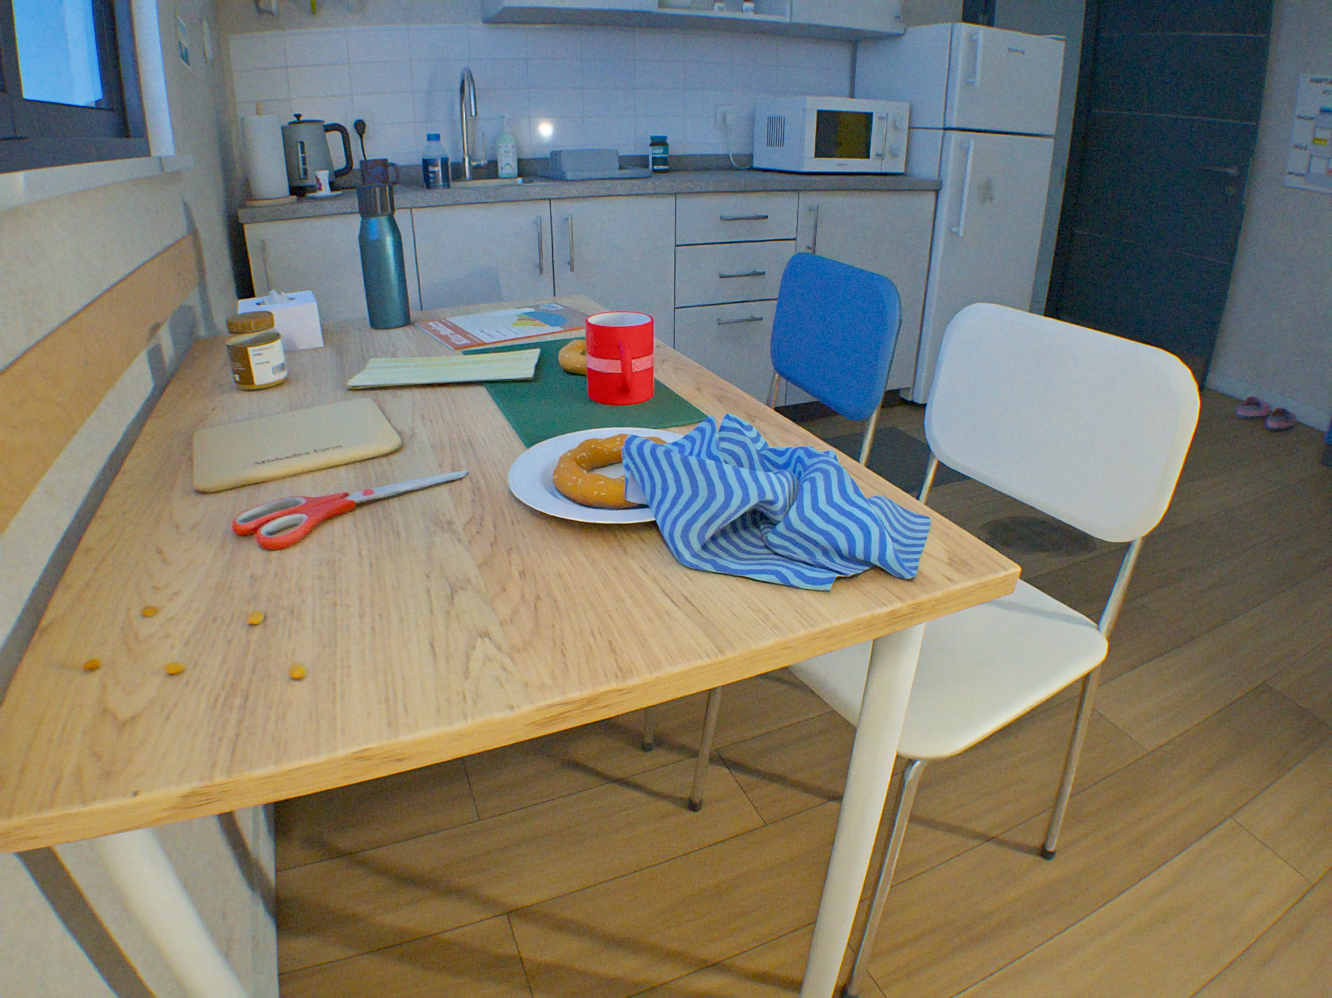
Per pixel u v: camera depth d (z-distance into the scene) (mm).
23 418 550
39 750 380
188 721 411
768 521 614
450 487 694
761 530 600
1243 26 2611
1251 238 2992
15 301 575
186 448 788
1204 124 2916
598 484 627
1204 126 2919
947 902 1062
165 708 420
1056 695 1471
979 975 948
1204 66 2837
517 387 946
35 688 427
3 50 643
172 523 631
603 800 1268
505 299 2213
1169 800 1198
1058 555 1971
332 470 731
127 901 428
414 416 865
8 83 659
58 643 471
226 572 559
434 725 415
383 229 1183
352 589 540
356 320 1317
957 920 1032
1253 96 2667
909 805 797
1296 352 2897
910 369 2911
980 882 1089
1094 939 977
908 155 2729
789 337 1472
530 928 1044
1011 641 923
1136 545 881
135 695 428
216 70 1975
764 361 2641
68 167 656
